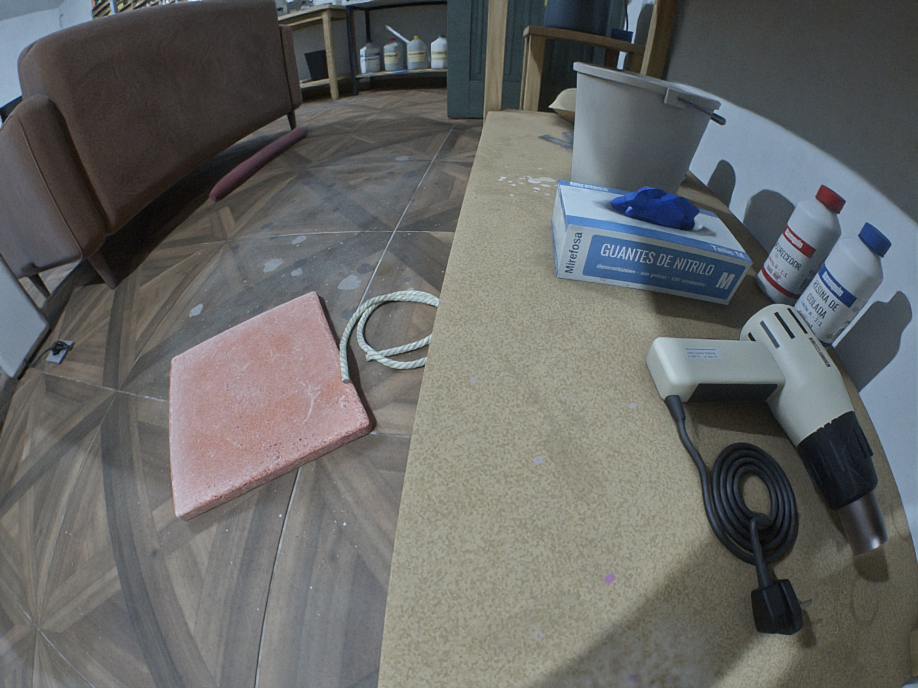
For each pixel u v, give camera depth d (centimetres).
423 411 25.6
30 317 39.9
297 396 41.6
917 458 19.1
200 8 47.0
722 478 22.1
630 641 15.9
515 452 23.9
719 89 54.3
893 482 20.7
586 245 32.9
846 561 16.9
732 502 20.9
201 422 37.7
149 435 37.1
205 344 46.3
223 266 63.2
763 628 14.1
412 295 56.8
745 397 24.8
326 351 46.6
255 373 43.5
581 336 31.2
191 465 33.7
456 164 98.2
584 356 29.7
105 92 33.3
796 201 40.2
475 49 115.6
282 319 50.3
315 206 79.5
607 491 22.3
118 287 60.0
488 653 15.6
